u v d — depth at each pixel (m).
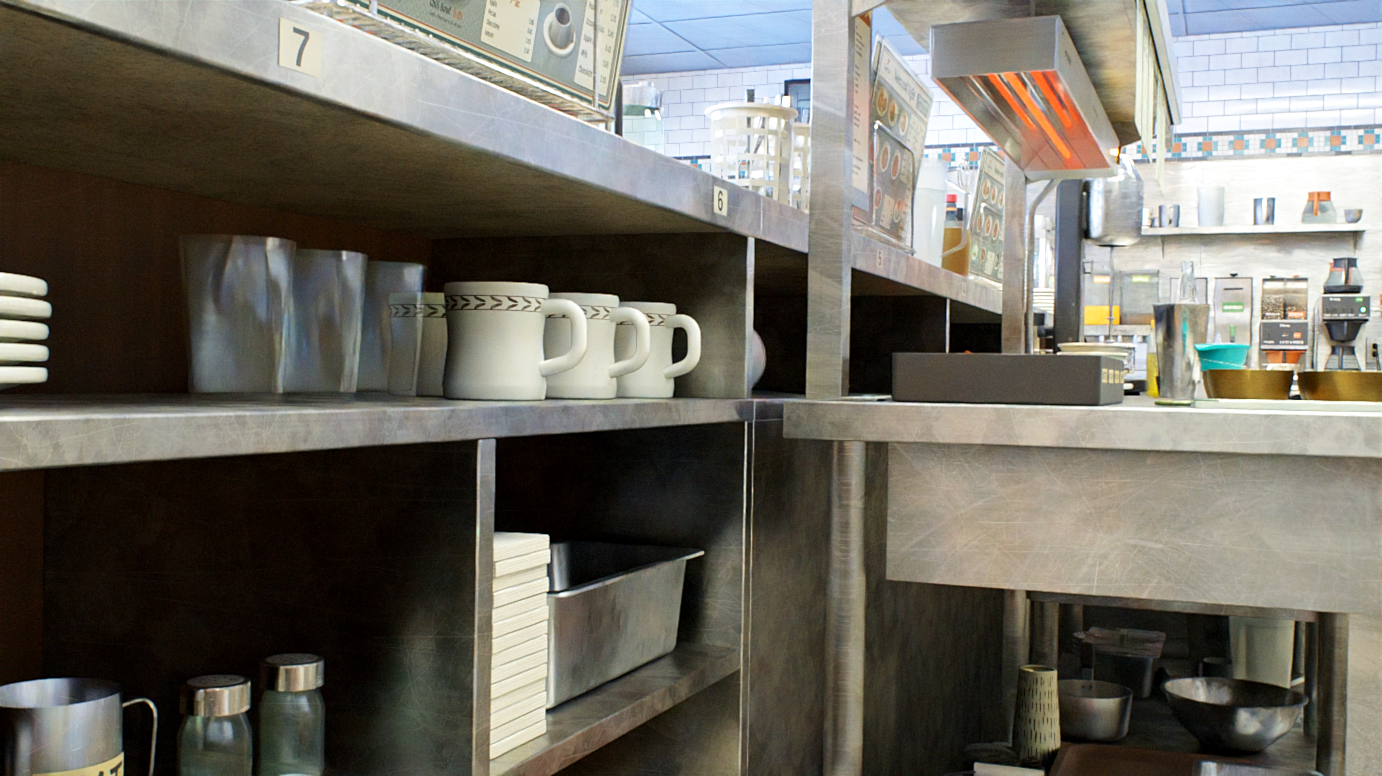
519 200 1.173
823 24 1.392
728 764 1.387
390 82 0.783
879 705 1.927
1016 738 2.401
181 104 0.774
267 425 0.695
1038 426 1.308
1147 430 1.272
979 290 2.587
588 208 1.221
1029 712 2.384
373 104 0.768
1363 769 3.251
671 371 1.319
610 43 1.213
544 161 0.958
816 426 1.390
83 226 1.059
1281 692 2.728
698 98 8.110
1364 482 1.253
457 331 1.071
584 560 1.400
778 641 1.490
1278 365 2.711
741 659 1.382
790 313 2.441
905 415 1.356
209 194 1.170
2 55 0.660
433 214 1.288
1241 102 7.010
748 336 1.385
